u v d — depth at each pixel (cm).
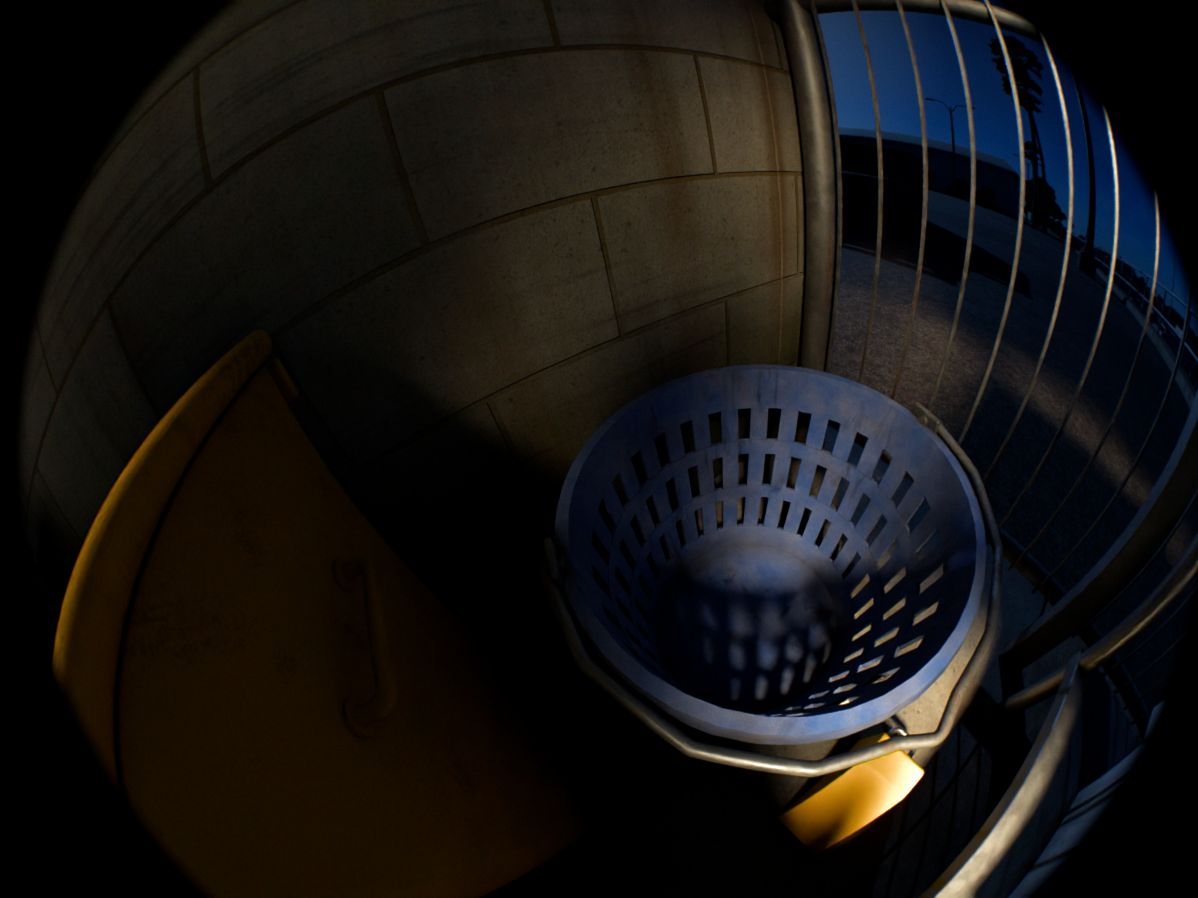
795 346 72.7
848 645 45.1
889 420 39.0
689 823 35.6
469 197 31.2
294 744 9.0
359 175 23.6
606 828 36.8
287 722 9.6
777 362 72.2
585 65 26.2
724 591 62.2
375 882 6.1
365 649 20.8
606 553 45.2
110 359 11.3
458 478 49.7
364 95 18.1
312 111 16.0
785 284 61.2
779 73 34.1
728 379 49.3
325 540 23.0
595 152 34.2
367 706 15.0
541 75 25.4
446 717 26.0
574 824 31.9
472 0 15.0
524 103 27.0
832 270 54.1
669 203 42.4
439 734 22.8
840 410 45.0
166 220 10.8
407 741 18.2
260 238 20.8
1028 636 29.5
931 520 32.8
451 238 32.9
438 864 10.5
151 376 17.5
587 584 33.2
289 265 24.5
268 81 9.8
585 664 24.5
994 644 38.1
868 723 17.4
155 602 5.3
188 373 21.5
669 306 52.0
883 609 38.9
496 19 18.2
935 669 17.6
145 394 17.5
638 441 48.9
